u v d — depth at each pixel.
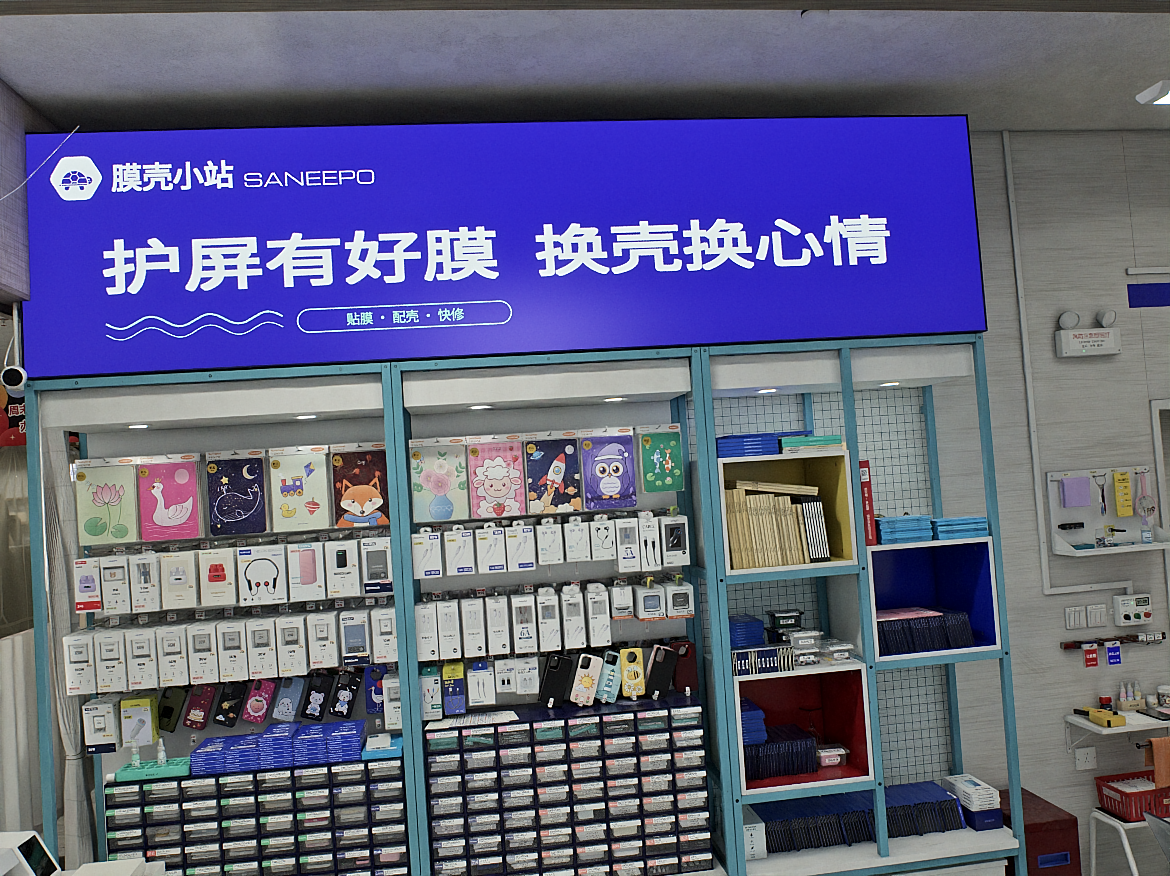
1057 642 3.673
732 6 1.327
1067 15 2.781
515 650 3.120
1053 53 3.047
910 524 3.179
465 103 3.153
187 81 2.838
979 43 2.940
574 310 3.048
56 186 2.868
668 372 3.112
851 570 3.118
